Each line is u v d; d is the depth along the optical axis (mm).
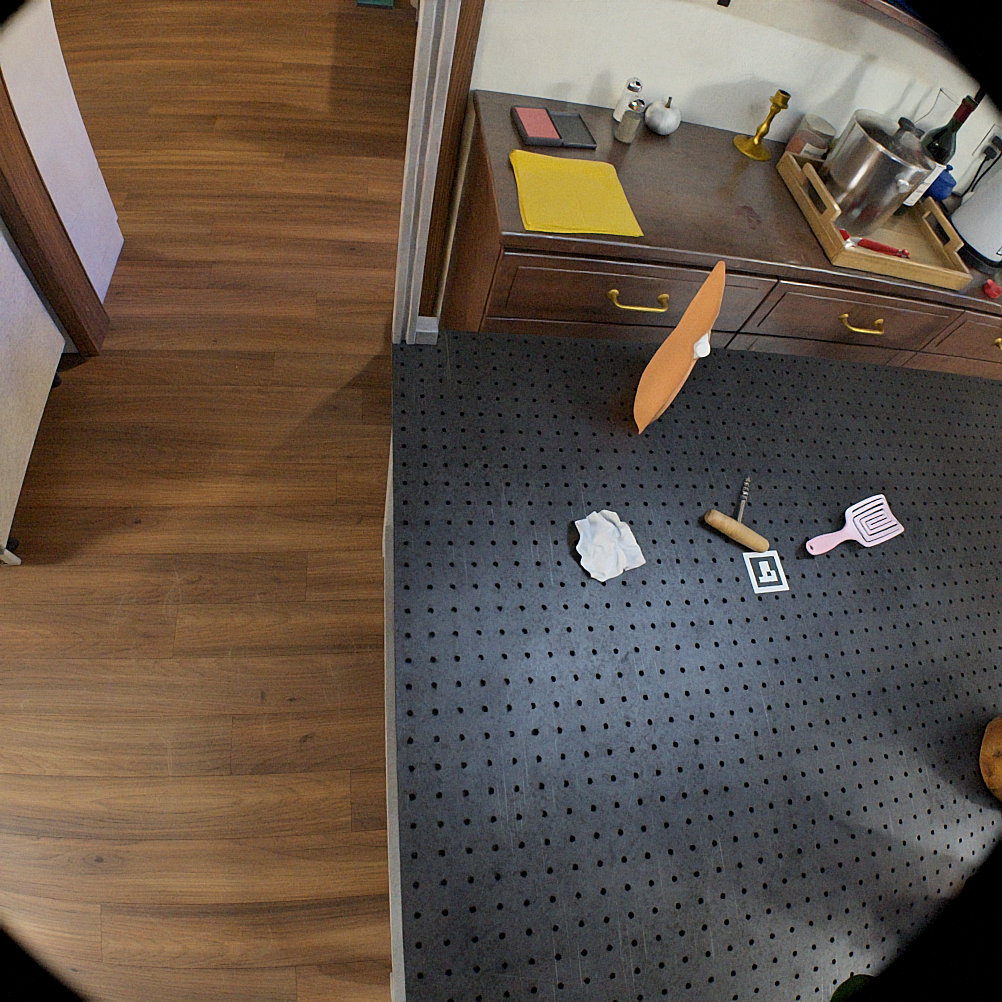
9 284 1199
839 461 791
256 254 1883
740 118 1128
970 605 714
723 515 683
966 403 915
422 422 703
